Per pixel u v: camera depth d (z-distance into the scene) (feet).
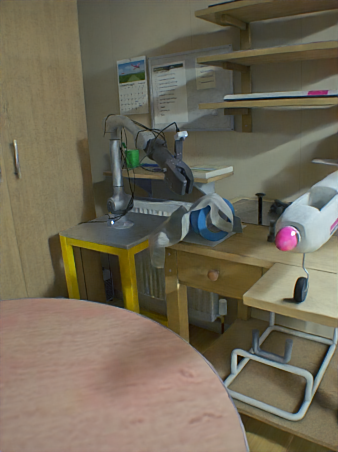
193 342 6.396
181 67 5.662
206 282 3.783
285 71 4.773
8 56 4.790
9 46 4.776
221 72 5.292
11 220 5.170
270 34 4.749
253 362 4.842
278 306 2.470
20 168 5.211
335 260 3.085
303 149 4.914
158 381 1.945
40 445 1.533
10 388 1.904
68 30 5.528
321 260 3.106
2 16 4.613
